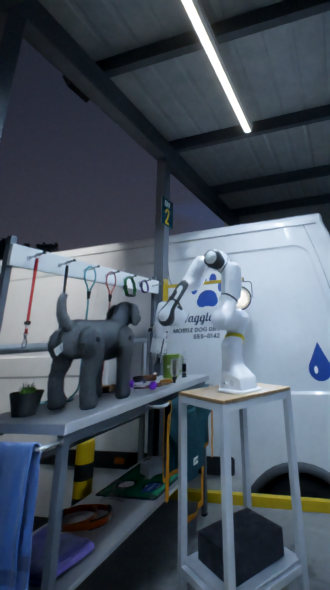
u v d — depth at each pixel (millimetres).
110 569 1565
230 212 4735
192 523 1914
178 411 1672
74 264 1756
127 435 2514
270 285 2598
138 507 1526
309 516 1920
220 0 1903
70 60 1902
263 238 2773
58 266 1650
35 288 3317
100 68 2174
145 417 2514
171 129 3055
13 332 3169
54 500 1041
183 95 2634
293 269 2596
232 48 2235
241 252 2789
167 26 2043
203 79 2482
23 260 1466
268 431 2240
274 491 2134
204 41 1864
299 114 2889
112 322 1598
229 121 2988
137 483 1775
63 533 1350
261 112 2891
